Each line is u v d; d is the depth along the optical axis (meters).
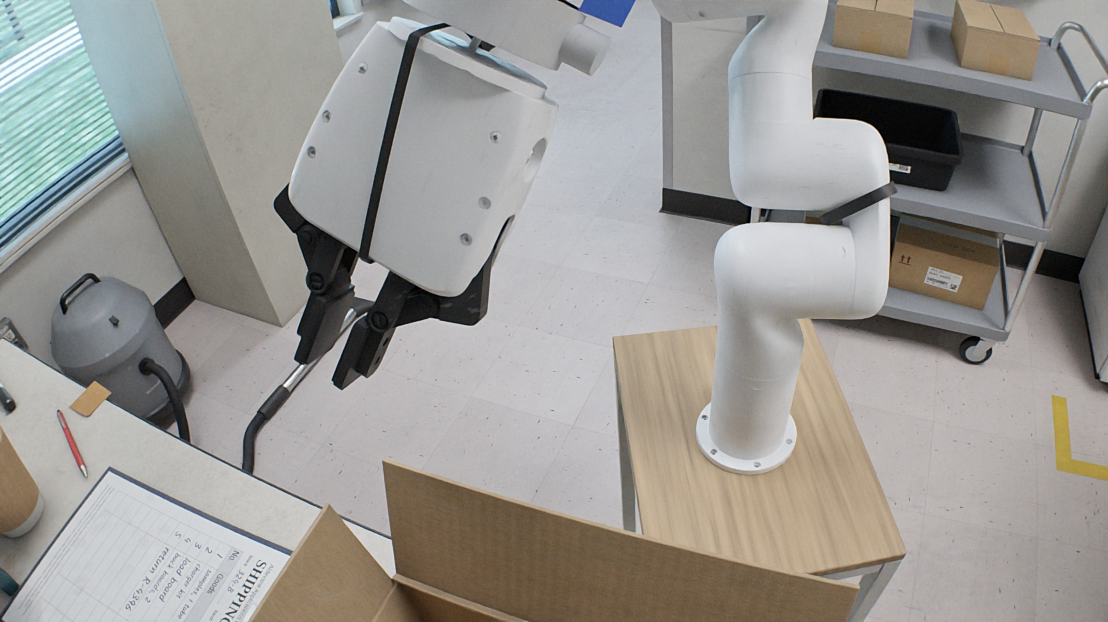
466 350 2.078
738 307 0.669
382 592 0.433
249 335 2.196
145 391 1.800
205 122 1.726
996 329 1.738
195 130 1.724
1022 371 1.835
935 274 1.836
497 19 0.256
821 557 0.728
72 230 1.829
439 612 0.462
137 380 1.767
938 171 1.631
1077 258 2.052
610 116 3.148
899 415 1.770
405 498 0.412
